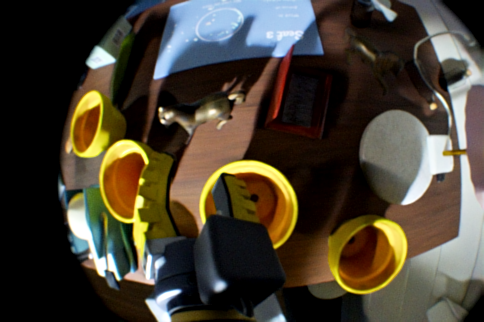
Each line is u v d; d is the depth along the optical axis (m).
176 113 0.209
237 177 0.264
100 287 1.069
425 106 0.340
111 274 0.186
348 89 0.324
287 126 0.306
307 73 0.307
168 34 0.290
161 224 0.084
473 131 0.114
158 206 0.091
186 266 0.066
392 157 0.312
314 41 0.316
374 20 0.332
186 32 0.294
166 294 0.058
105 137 0.215
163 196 0.099
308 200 0.318
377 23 0.332
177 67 0.294
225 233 0.060
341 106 0.322
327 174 0.320
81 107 0.193
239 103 0.279
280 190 0.256
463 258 0.324
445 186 0.345
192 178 0.301
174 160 0.131
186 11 0.292
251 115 0.310
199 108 0.251
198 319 0.054
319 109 0.306
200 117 0.244
